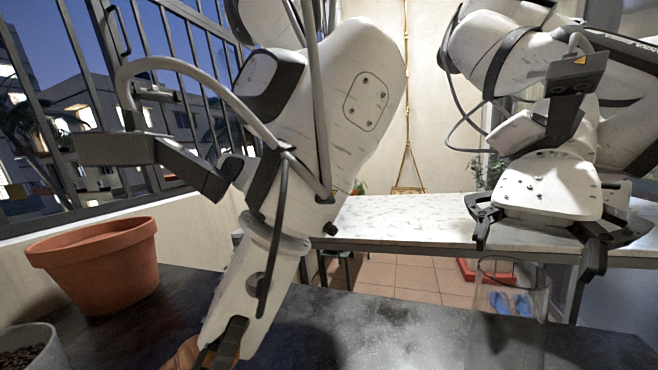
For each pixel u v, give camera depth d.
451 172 2.191
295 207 0.153
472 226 0.534
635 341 0.236
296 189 0.152
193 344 0.203
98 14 0.533
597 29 0.308
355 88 0.146
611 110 0.445
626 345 0.233
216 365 0.136
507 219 0.296
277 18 0.300
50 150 0.468
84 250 0.333
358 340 0.275
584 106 0.307
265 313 0.160
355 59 0.146
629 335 0.243
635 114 0.281
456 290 1.401
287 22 0.304
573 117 0.252
